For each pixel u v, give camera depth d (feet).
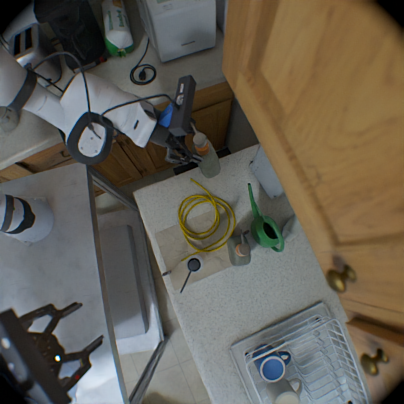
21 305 2.427
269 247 2.670
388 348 0.733
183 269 2.607
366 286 0.774
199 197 2.772
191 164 4.350
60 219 2.661
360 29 0.443
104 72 3.226
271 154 1.143
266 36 0.799
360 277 0.794
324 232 0.938
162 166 5.418
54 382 0.691
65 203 2.705
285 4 0.624
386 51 0.410
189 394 4.855
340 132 0.650
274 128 1.025
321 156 0.781
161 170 5.572
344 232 0.839
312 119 0.750
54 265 2.539
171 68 3.235
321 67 0.613
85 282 2.502
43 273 2.516
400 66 0.396
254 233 2.574
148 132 1.508
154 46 3.254
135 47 3.334
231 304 2.527
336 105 0.622
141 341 4.681
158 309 4.936
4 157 2.919
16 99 1.322
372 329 0.853
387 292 0.673
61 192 2.736
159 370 4.975
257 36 0.877
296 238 2.694
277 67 0.813
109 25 2.943
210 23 2.884
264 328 2.469
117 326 4.443
